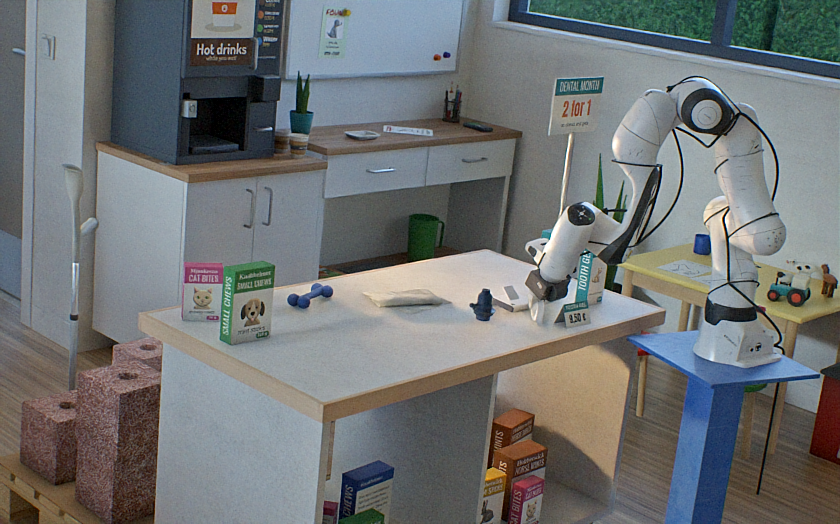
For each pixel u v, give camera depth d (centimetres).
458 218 597.8
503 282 347.4
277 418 268.6
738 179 298.8
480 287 340.6
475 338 299.6
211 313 292.2
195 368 287.4
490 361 287.0
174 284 434.0
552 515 341.8
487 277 350.6
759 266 489.7
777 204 490.7
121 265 455.7
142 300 449.0
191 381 289.1
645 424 461.3
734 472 427.7
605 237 303.8
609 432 347.5
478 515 310.0
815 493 417.8
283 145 466.8
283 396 259.5
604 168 545.5
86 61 445.7
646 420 465.1
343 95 538.0
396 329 300.2
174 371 293.4
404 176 523.6
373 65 543.1
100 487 321.2
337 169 495.1
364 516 294.0
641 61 525.9
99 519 323.0
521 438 357.7
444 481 315.7
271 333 288.9
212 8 421.8
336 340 288.6
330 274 529.5
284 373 265.7
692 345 321.8
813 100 475.2
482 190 585.1
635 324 327.9
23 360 461.7
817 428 446.5
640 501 398.9
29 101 473.8
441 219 600.7
